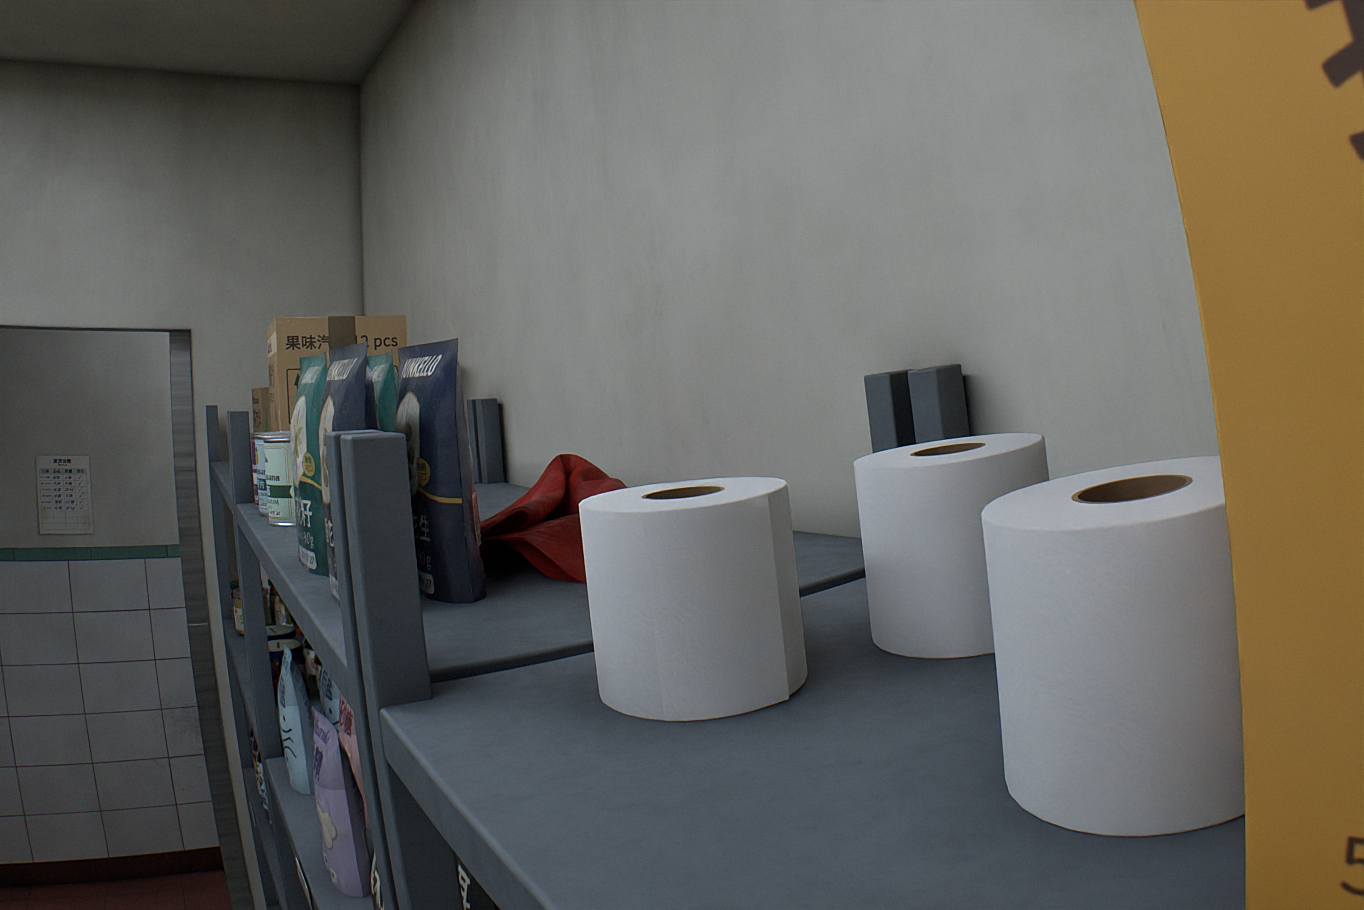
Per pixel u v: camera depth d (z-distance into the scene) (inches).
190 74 93.07
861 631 18.33
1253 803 5.22
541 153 54.68
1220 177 6.39
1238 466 5.97
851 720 13.36
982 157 26.42
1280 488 5.64
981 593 15.80
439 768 12.41
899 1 29.85
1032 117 24.94
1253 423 5.92
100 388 118.60
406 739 13.69
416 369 28.01
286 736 40.16
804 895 8.18
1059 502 10.96
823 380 31.71
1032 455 17.04
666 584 14.90
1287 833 4.91
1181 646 8.45
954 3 27.76
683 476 39.06
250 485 48.24
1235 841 7.28
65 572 107.08
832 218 32.01
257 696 44.12
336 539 18.25
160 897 91.16
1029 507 11.03
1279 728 5.22
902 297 28.78
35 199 80.42
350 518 16.81
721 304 37.50
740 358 36.08
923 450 19.13
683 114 41.04
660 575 14.97
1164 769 8.10
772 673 14.75
